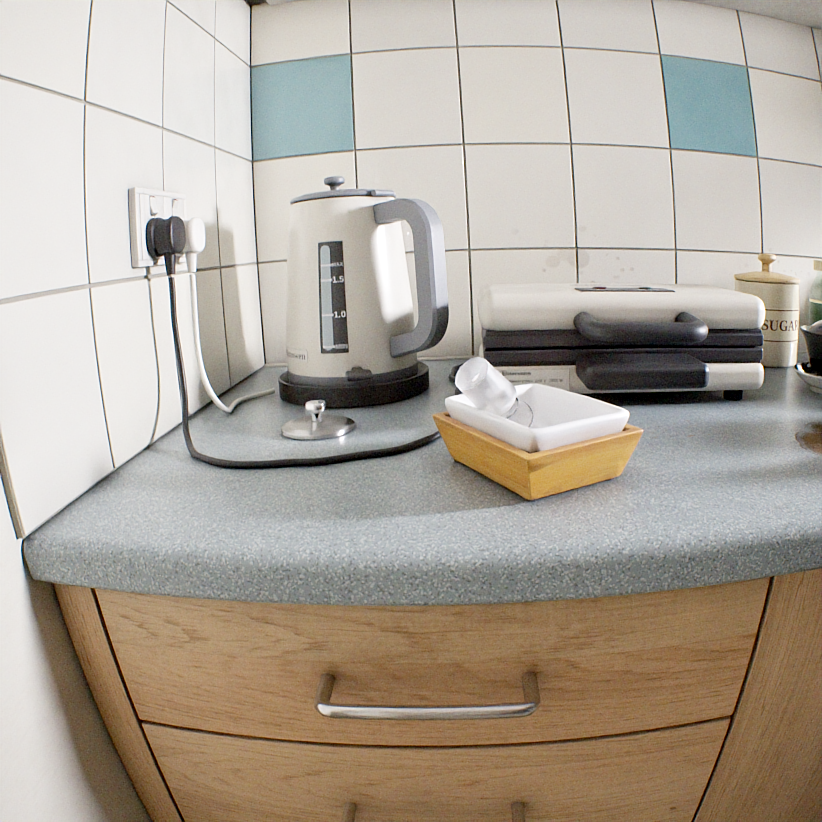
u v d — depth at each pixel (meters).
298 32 0.790
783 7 0.668
